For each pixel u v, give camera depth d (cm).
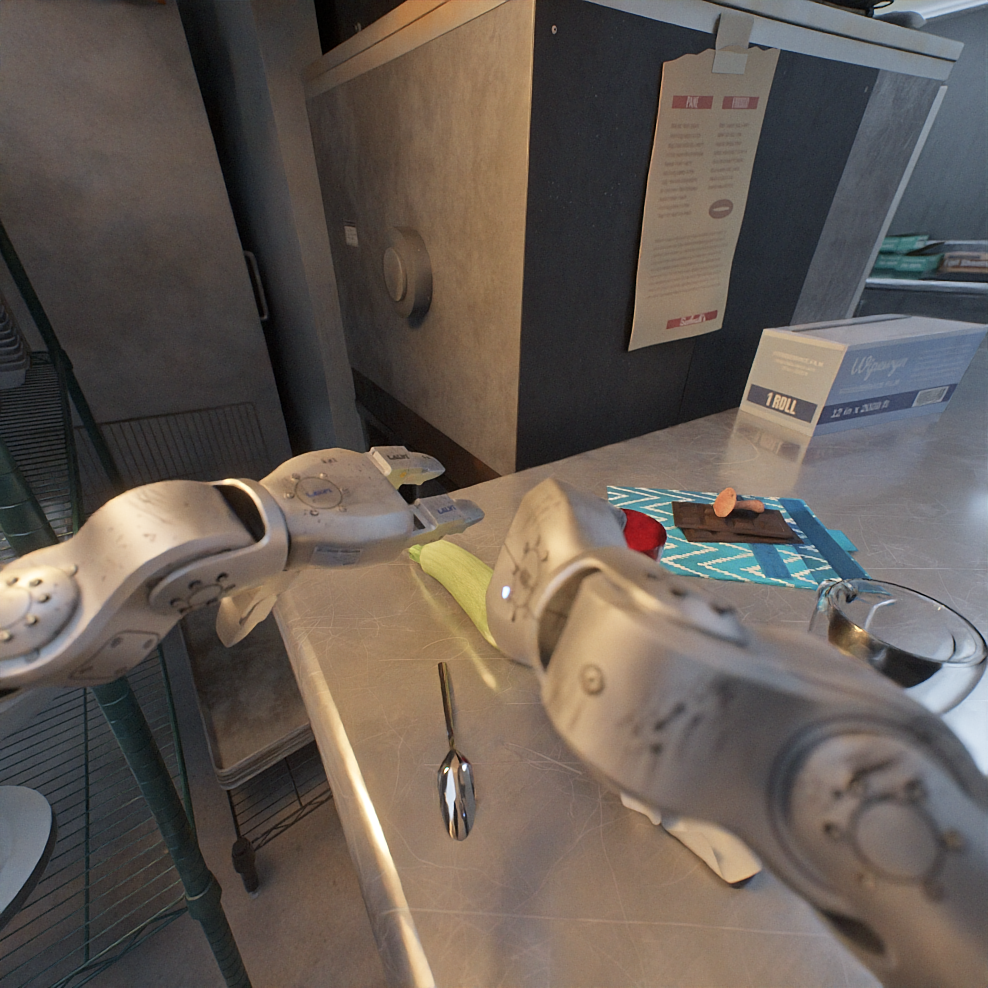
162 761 59.1
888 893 11.7
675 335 97.3
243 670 128.2
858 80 97.8
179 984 97.1
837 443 91.0
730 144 86.2
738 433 94.7
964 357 99.4
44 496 156.7
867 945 14.0
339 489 29.9
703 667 11.7
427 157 89.5
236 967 80.1
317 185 143.7
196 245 153.7
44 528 43.2
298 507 27.4
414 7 81.9
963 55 316.2
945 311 287.2
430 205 92.7
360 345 148.5
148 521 22.3
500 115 70.7
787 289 114.2
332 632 47.9
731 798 12.3
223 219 155.1
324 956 99.4
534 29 62.3
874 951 13.0
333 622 49.0
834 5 91.3
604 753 12.3
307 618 49.5
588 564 16.5
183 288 155.6
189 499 23.6
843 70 94.6
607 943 29.0
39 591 21.3
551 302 79.4
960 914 11.5
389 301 120.9
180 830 63.5
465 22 72.5
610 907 30.3
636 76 72.1
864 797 11.6
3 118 126.2
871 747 11.9
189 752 132.8
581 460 83.1
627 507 68.8
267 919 104.1
